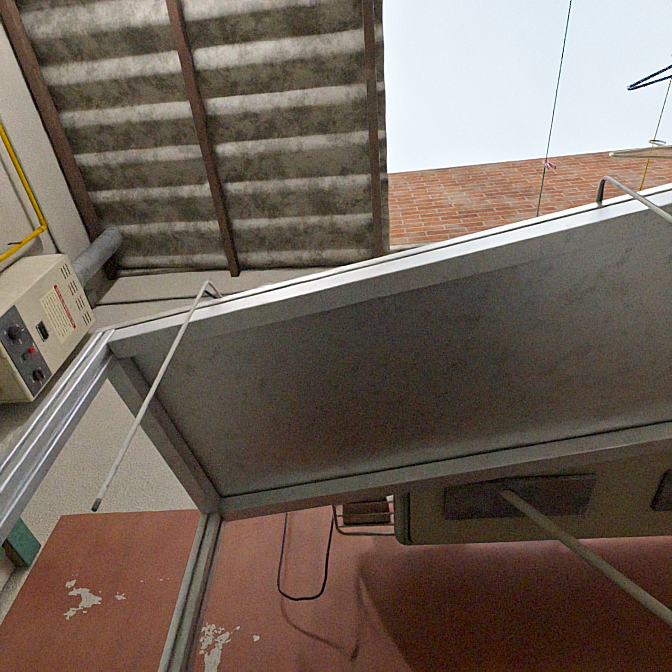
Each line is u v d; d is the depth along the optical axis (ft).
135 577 3.942
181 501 4.530
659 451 2.853
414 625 3.420
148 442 5.227
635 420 2.883
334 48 6.369
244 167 7.578
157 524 4.344
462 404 2.844
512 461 2.959
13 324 5.473
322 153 7.177
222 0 6.287
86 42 6.823
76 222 8.037
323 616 3.536
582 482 3.263
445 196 12.035
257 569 3.891
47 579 4.008
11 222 6.524
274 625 3.519
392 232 10.526
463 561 3.768
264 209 7.945
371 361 2.679
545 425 2.924
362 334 2.578
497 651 3.232
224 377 2.772
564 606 3.421
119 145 7.683
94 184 8.141
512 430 2.955
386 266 2.289
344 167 7.362
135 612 3.703
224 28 6.496
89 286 8.288
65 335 6.429
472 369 2.694
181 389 2.832
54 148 7.582
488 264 2.194
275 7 6.198
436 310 2.482
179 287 8.264
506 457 2.994
